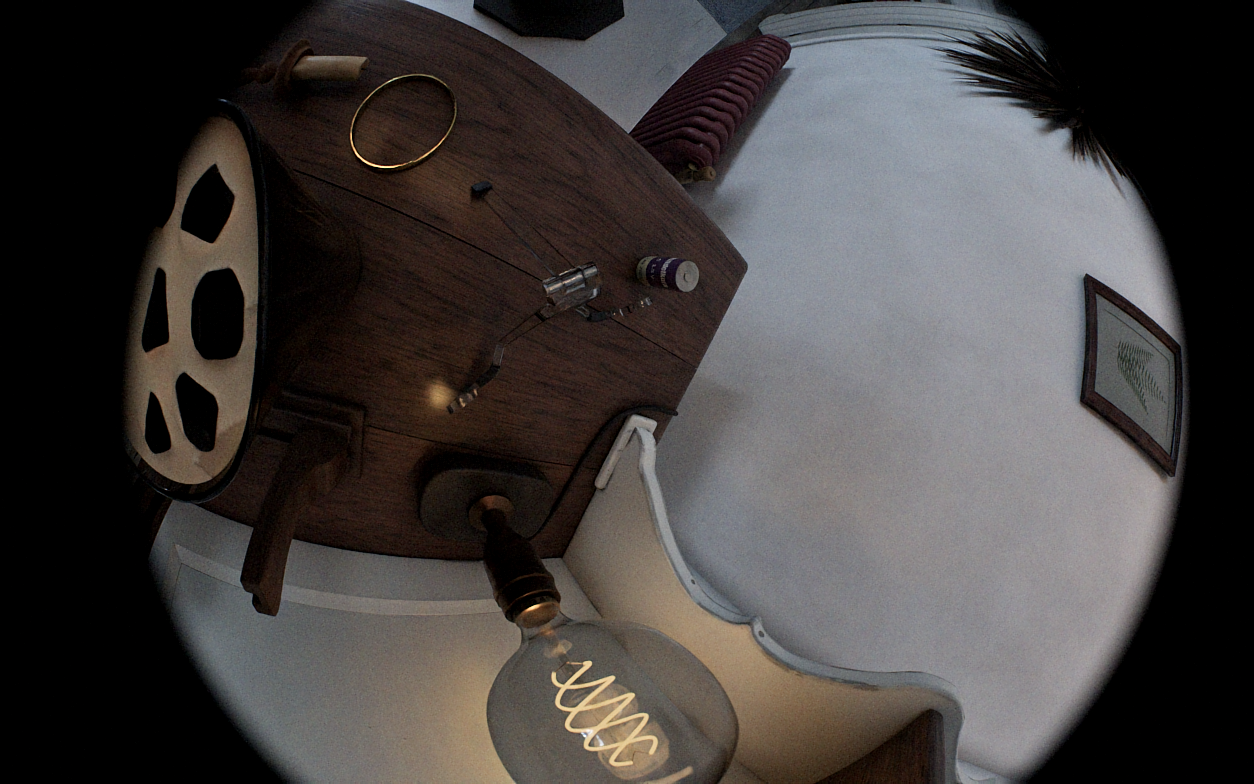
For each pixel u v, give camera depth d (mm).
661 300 266
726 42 913
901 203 371
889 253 385
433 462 182
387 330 138
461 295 162
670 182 220
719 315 323
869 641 272
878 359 380
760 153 632
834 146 482
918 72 285
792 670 141
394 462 167
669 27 219
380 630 118
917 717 68
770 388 492
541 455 251
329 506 134
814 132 525
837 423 405
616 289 233
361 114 61
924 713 65
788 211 540
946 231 310
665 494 577
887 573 295
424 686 103
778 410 474
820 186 496
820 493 396
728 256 294
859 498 356
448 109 96
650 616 225
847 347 417
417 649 126
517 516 230
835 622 316
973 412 266
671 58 257
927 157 323
